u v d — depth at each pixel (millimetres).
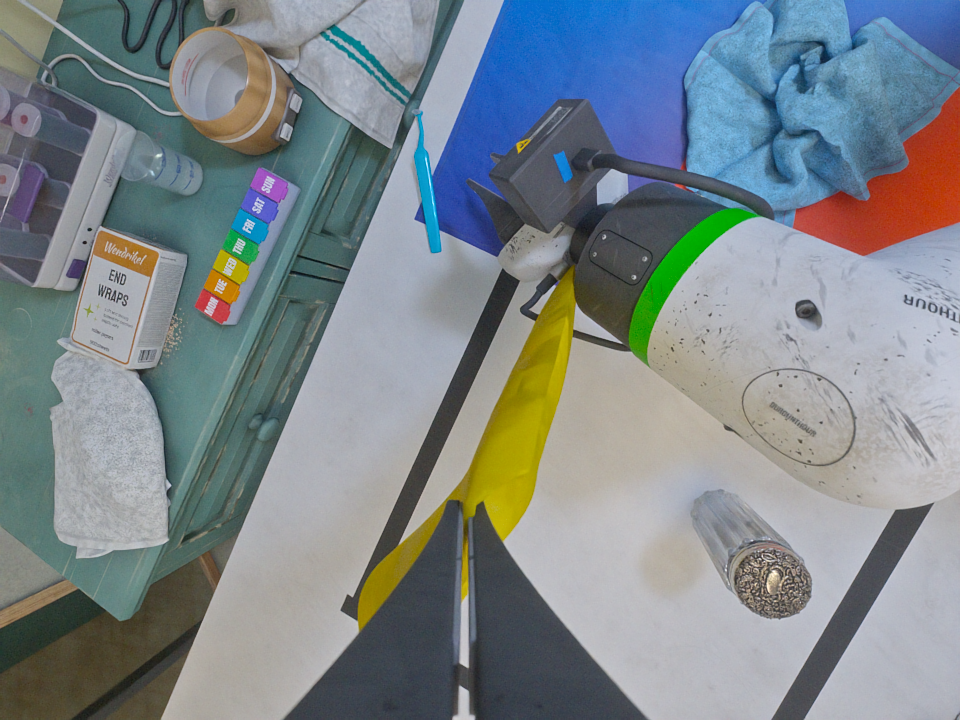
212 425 549
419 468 527
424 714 57
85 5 569
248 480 729
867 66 359
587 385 485
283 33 459
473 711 74
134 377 540
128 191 561
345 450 546
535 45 488
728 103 433
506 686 62
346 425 545
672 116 461
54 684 721
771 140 438
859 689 437
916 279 182
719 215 228
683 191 258
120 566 575
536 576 501
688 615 468
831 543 439
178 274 535
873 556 432
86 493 546
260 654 577
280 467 565
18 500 609
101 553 551
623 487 479
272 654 573
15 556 767
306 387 555
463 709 522
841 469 174
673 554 470
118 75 560
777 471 448
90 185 530
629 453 477
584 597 490
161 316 532
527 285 496
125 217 563
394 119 579
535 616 78
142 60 552
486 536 109
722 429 458
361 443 542
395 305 529
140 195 557
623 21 469
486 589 86
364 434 540
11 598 735
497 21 496
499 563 96
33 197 472
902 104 404
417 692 61
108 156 533
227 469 661
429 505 525
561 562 494
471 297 510
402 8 472
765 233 212
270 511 570
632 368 475
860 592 435
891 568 429
